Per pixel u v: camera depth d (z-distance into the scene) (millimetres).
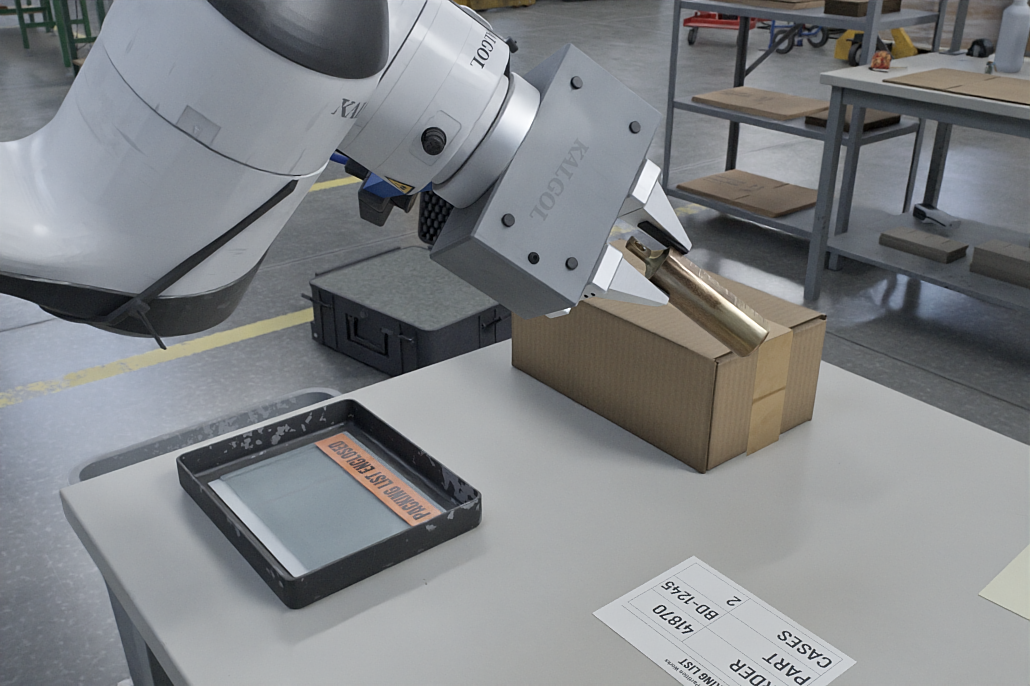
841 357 3068
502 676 670
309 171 382
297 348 3125
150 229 368
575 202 482
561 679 667
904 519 834
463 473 898
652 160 5200
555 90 483
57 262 367
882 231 3542
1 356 3073
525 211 468
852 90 3142
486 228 458
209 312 410
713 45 8745
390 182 478
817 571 771
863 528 822
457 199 481
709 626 714
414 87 435
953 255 3257
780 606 734
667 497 863
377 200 574
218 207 368
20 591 2063
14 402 2804
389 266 3196
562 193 479
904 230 3424
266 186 370
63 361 3041
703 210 4420
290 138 358
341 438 939
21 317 3345
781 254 3905
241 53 331
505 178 465
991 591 749
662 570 772
